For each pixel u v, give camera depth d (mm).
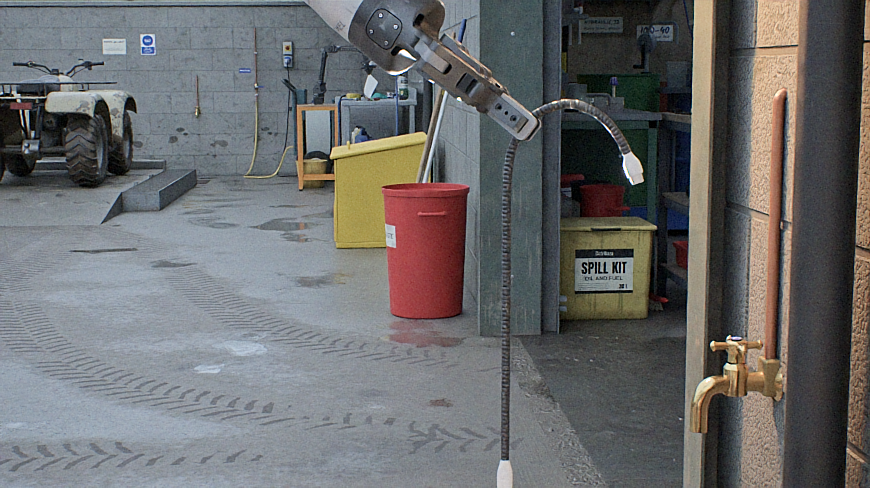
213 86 13040
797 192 1319
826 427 1330
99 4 12826
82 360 4740
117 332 5248
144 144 13078
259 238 8190
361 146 8032
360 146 8051
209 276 6675
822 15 1274
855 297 1368
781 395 1615
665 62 8711
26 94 10632
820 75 1282
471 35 5850
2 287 6370
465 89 1001
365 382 4379
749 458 1749
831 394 1326
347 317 5539
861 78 1294
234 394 4226
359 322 5427
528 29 4970
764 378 1621
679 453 3547
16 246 7879
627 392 4222
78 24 12860
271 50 13026
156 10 12892
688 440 1880
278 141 13165
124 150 11324
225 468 3437
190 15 12921
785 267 1591
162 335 5182
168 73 12990
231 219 9259
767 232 1659
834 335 1317
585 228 5367
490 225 5072
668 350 4850
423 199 5385
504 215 1014
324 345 4975
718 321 1879
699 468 1822
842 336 1320
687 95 8194
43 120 10490
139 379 4441
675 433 3742
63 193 9751
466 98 980
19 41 12846
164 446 3642
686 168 8259
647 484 3283
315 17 13008
